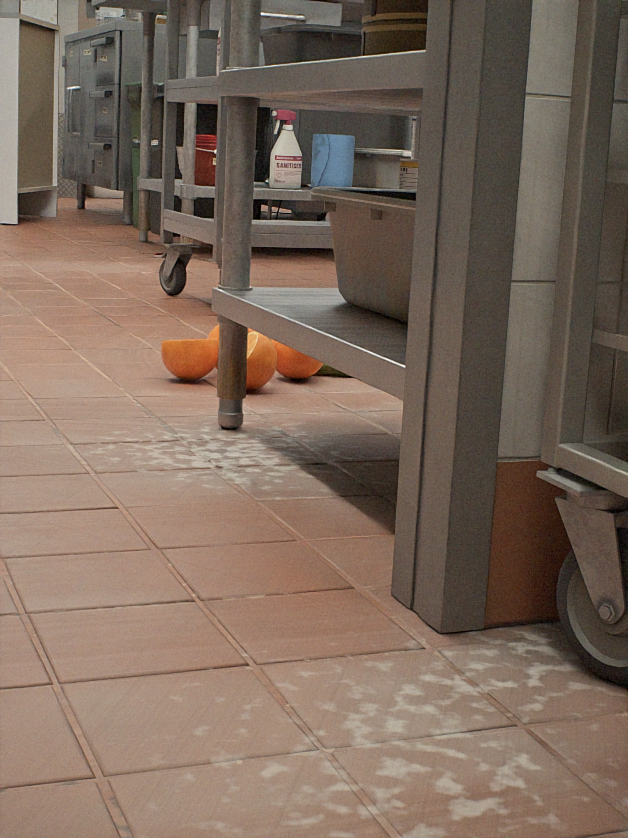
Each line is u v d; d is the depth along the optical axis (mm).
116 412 2009
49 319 2936
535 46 1081
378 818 841
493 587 1173
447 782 889
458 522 1143
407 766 910
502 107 1078
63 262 4206
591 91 1014
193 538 1400
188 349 2239
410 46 1654
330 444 1865
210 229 3033
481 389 1125
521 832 828
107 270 4030
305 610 1202
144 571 1287
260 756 917
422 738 958
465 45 1087
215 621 1169
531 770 912
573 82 1031
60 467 1665
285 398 2181
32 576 1255
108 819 820
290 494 1593
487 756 930
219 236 2990
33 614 1157
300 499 1580
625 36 1108
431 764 914
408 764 913
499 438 1144
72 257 4374
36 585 1231
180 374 2265
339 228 1745
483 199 1089
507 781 895
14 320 2904
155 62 5866
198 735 941
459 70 1098
